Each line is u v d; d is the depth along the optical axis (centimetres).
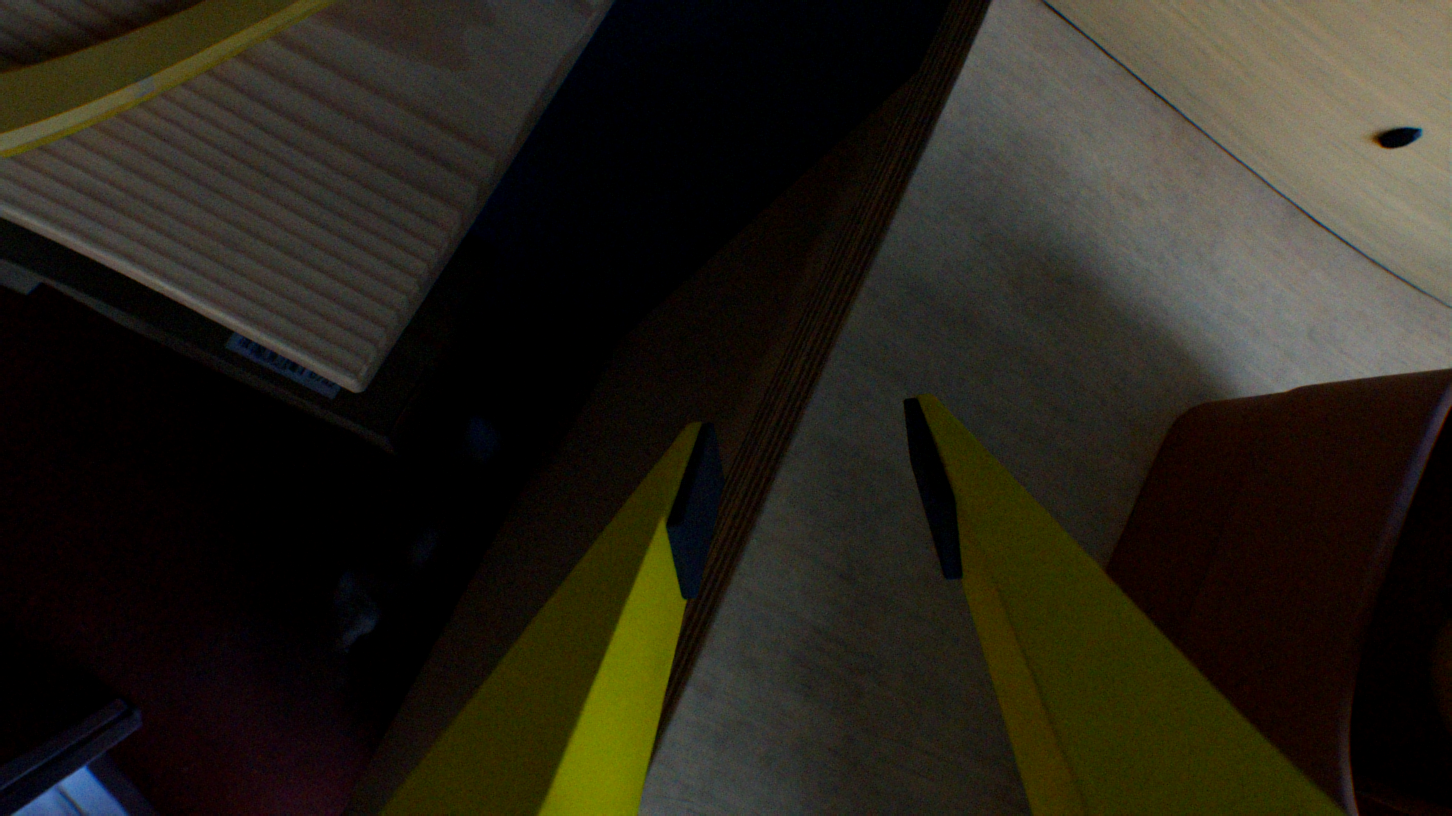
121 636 87.5
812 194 38.1
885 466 21.1
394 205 23.4
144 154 21.3
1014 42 25.0
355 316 22.6
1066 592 6.2
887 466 21.1
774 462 20.4
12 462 86.8
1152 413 24.7
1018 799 21.0
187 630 89.6
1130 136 26.3
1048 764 5.2
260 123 22.4
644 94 43.5
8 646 84.7
